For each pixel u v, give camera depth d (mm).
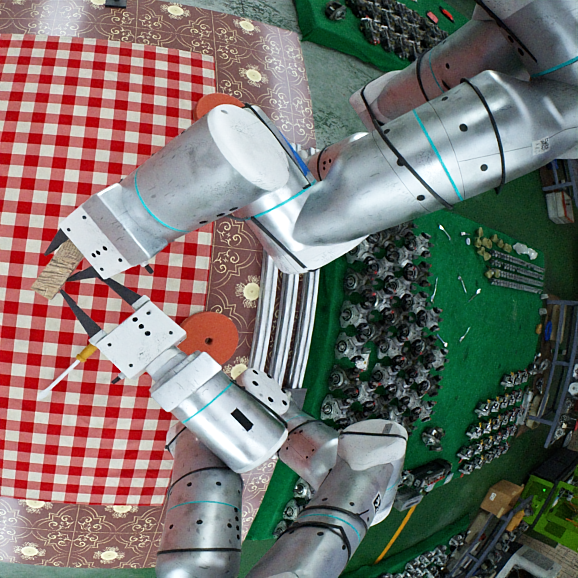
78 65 827
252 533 1498
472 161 164
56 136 819
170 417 795
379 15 1445
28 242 808
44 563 774
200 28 837
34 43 829
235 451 392
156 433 793
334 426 1452
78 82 825
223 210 312
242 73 832
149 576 1553
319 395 1459
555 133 87
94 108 822
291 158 323
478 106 141
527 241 1667
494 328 1481
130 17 836
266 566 241
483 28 121
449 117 170
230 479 407
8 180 814
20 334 800
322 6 1552
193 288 807
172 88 827
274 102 830
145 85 826
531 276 1502
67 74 826
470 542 1375
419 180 211
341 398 1414
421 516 1562
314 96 1672
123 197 375
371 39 1512
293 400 756
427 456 1442
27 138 818
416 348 1421
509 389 1462
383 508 335
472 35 144
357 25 1552
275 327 806
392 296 1427
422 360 1469
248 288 809
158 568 307
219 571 271
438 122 180
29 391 795
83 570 1554
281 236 353
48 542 778
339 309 1476
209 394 429
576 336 1111
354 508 277
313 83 1676
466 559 1359
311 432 562
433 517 1559
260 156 263
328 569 205
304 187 328
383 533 1559
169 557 308
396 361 1397
